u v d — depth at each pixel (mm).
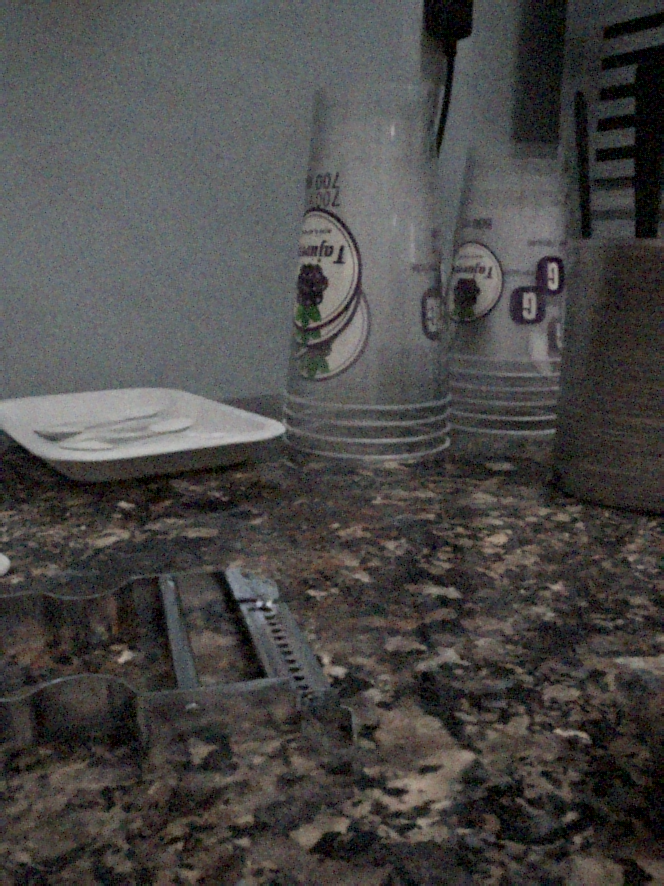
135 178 514
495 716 175
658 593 242
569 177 652
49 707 160
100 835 136
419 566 262
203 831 137
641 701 181
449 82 627
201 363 568
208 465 377
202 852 132
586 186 353
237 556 269
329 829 139
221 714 161
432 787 150
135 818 140
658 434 310
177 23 509
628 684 188
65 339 508
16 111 464
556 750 162
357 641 209
